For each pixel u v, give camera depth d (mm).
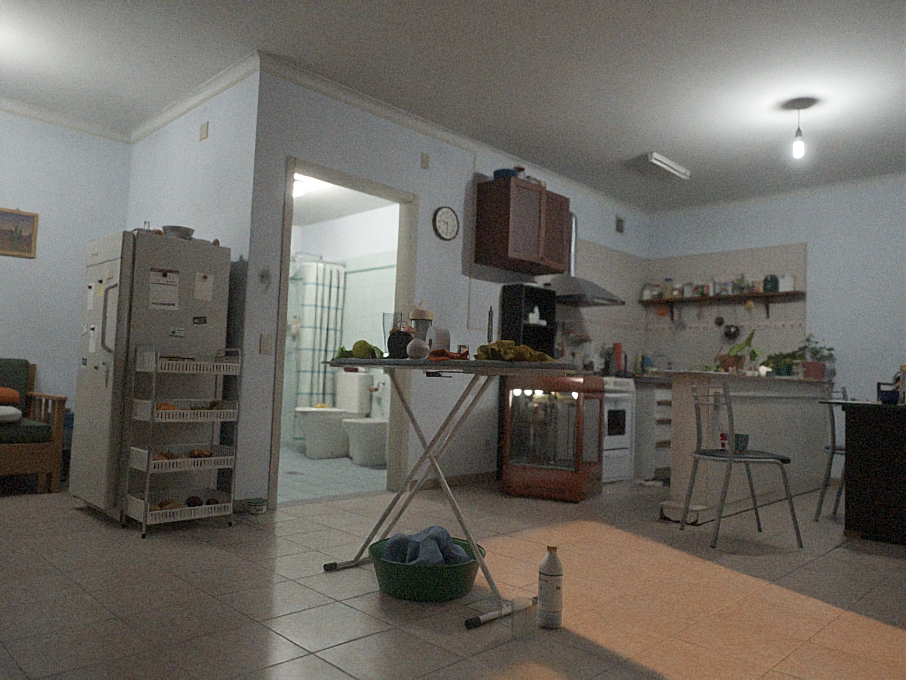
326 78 4063
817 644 2097
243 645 1918
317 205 6571
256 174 3781
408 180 4607
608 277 6439
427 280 4722
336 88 4159
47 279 4772
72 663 1761
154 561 2707
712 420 3967
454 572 2350
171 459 3194
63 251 4848
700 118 4449
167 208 4610
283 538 3165
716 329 6414
